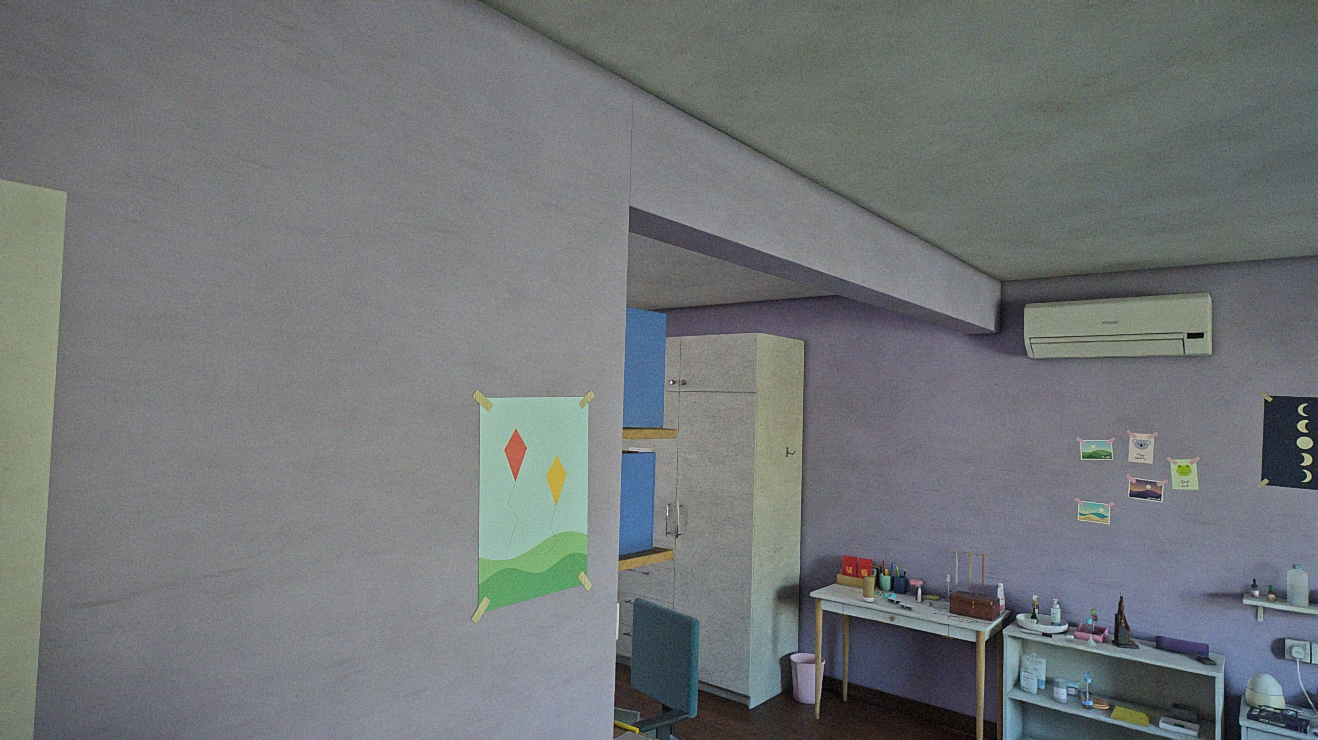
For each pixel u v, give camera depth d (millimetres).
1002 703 4078
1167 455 3706
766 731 4183
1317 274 3379
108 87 982
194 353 1059
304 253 1180
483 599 1444
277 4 1150
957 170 2357
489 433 1457
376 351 1275
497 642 1471
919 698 4429
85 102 962
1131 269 3814
